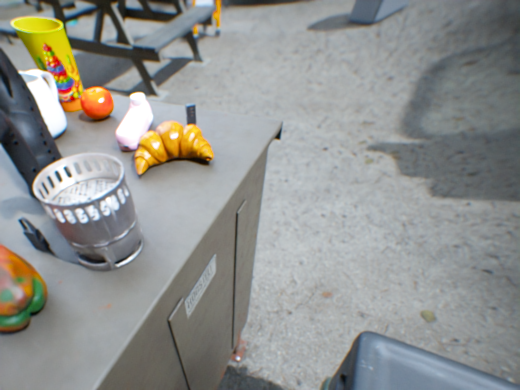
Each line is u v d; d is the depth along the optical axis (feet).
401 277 4.712
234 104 9.236
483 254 4.909
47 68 1.994
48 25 2.054
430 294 4.496
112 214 1.001
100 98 1.967
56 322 1.045
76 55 13.281
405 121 7.657
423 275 4.713
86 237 1.024
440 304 4.388
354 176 6.452
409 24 11.255
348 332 4.183
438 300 4.429
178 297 1.355
